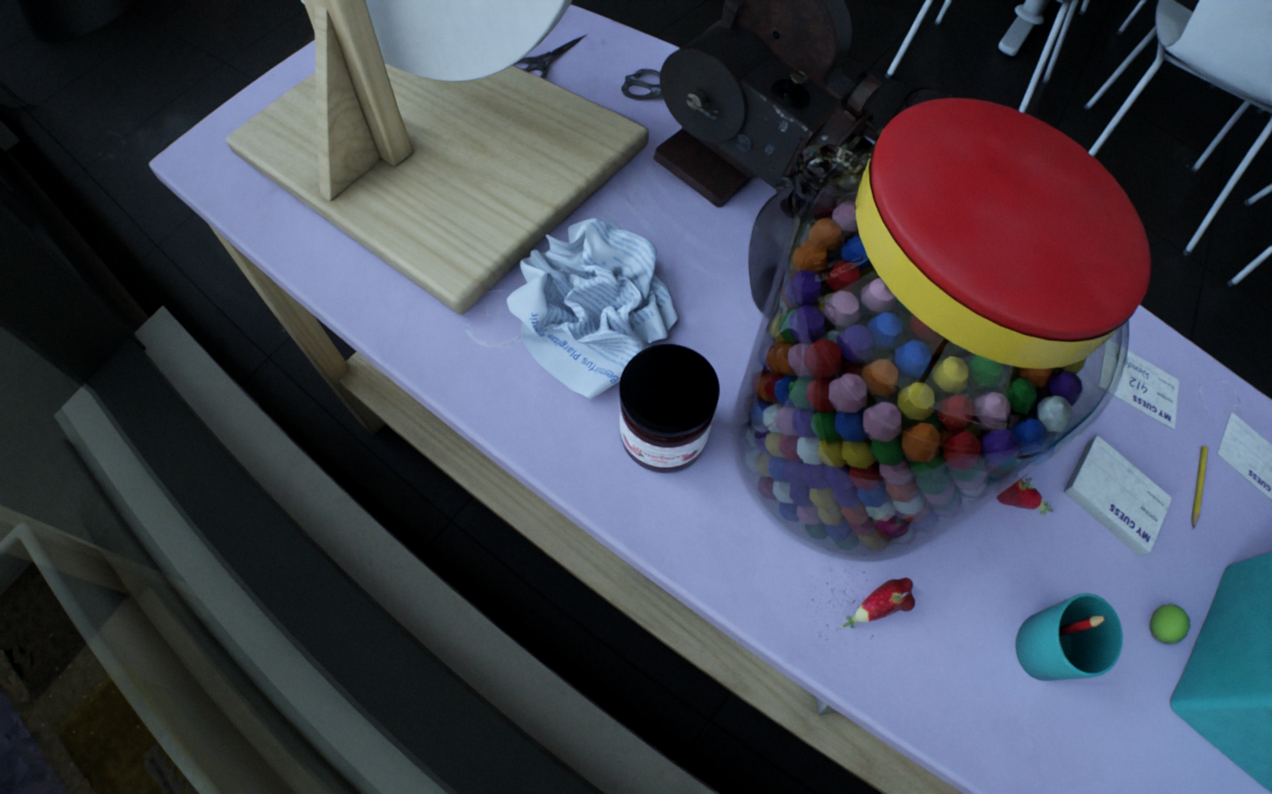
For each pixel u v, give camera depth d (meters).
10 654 0.463
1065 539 0.467
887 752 0.866
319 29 0.463
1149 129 1.865
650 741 0.929
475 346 0.539
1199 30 1.210
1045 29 2.106
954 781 0.393
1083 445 0.503
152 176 1.694
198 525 0.545
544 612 1.174
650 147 0.645
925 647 0.433
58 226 1.610
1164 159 1.796
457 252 0.546
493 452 0.500
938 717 0.410
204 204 0.618
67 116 1.861
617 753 0.672
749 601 0.450
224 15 2.098
